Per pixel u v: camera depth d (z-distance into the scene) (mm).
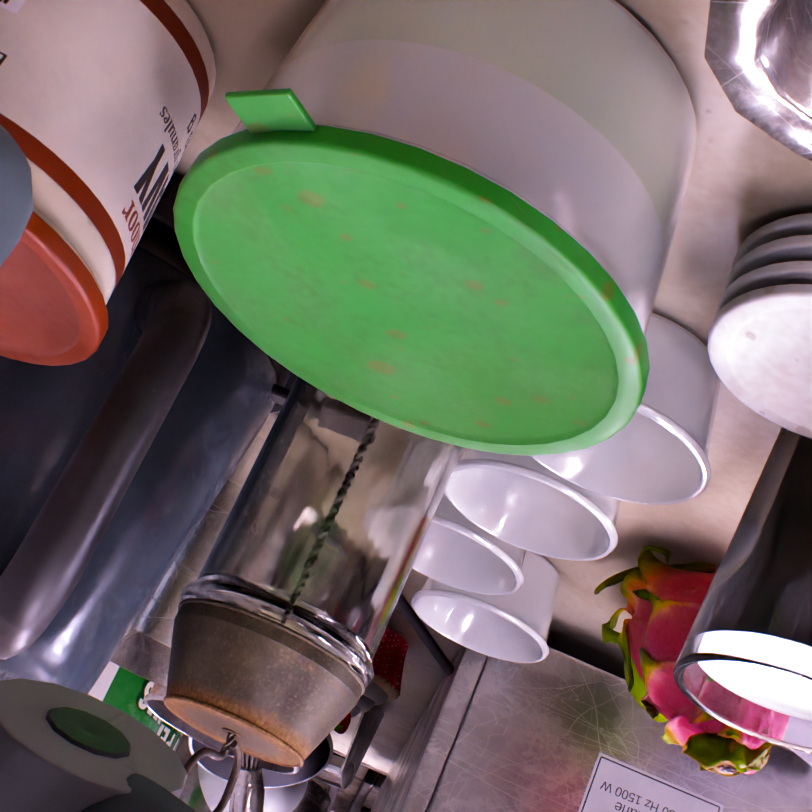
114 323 561
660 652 657
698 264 489
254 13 466
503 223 349
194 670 495
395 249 382
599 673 832
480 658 827
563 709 820
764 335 443
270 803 1283
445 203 353
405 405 463
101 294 445
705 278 494
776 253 435
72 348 477
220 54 494
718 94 413
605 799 802
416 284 393
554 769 806
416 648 1019
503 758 805
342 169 359
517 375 415
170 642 689
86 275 434
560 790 801
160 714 921
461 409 449
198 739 940
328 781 1169
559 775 805
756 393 474
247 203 392
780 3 332
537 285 369
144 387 496
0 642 479
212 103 522
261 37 476
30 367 551
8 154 189
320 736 507
